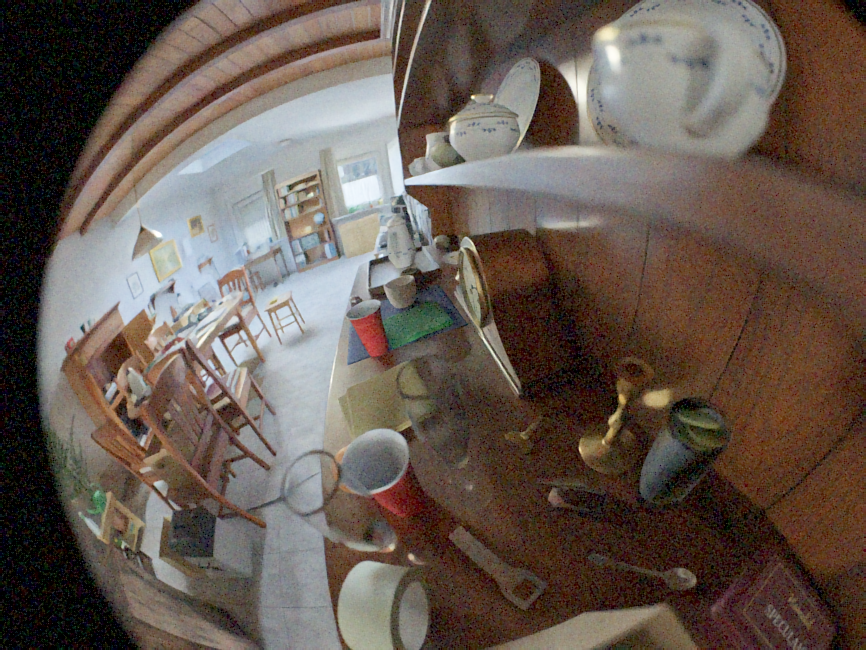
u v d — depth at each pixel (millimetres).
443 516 304
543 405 447
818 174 86
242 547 705
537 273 479
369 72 1488
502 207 643
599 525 285
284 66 774
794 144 92
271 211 3723
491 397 467
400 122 765
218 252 3211
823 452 131
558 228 451
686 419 228
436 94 527
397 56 521
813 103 54
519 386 444
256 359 2102
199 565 421
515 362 457
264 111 1188
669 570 218
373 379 498
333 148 3741
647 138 84
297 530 946
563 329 551
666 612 71
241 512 785
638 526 277
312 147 3504
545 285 492
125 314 888
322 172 3841
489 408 448
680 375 299
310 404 1671
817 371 136
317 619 610
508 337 475
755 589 129
